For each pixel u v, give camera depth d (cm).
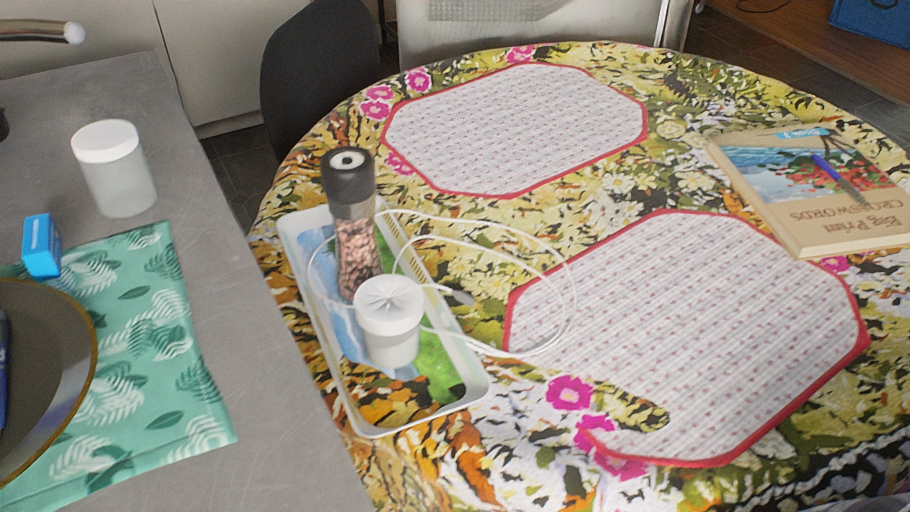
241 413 57.8
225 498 52.3
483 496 70.5
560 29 156.4
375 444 77.9
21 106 93.4
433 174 108.5
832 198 100.2
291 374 60.8
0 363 59.6
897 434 72.9
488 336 84.3
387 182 107.0
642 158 111.9
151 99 94.9
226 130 255.7
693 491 67.8
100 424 56.9
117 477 53.4
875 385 79.0
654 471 69.7
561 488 68.1
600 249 95.8
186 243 73.3
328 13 129.0
